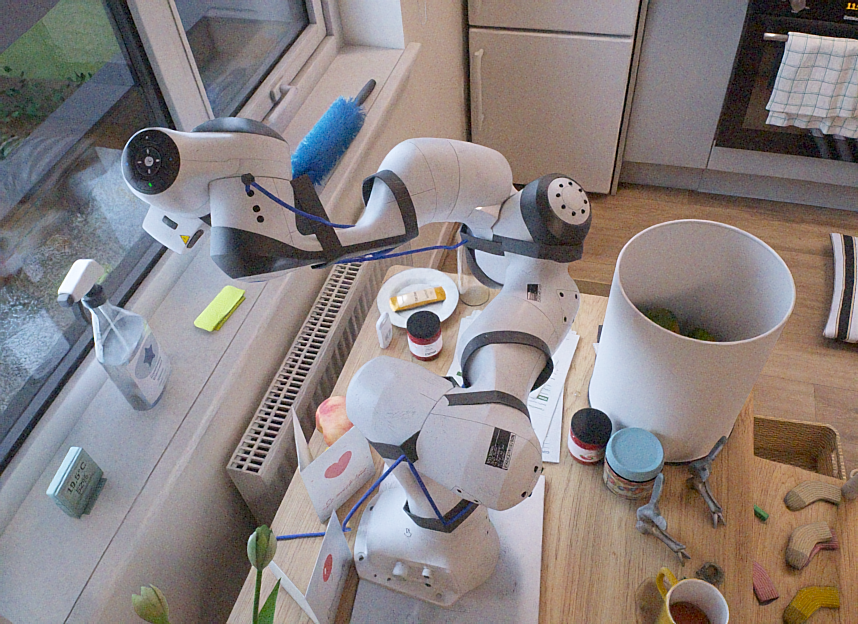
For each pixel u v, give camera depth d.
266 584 1.059
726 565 1.026
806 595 1.252
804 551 1.296
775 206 2.615
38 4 0.919
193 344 1.216
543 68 2.363
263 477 1.207
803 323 2.245
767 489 1.405
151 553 1.092
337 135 1.512
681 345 0.919
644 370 0.997
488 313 0.881
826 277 2.366
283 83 1.603
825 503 1.375
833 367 2.126
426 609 1.008
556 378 1.260
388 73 1.765
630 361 1.011
